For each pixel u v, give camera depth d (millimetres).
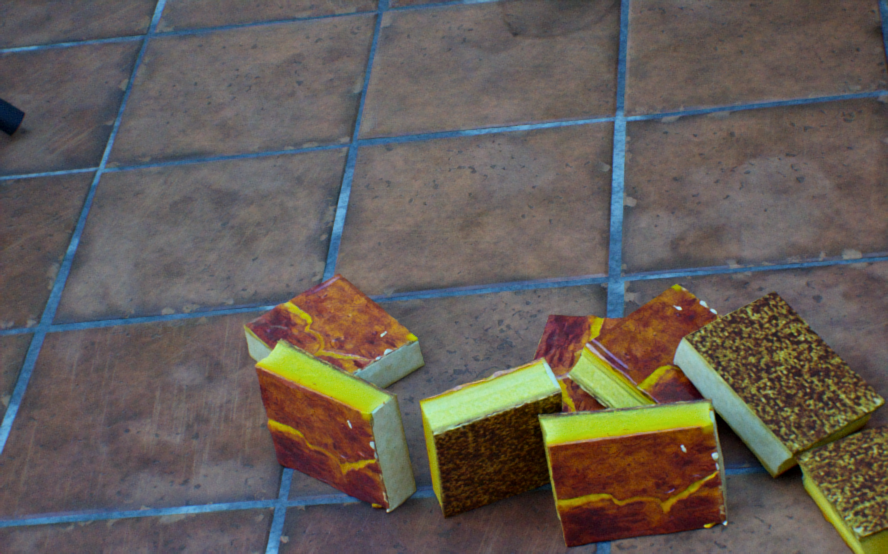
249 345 1547
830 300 1503
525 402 1318
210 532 1420
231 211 1708
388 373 1500
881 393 1419
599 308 1538
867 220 1566
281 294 1611
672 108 1721
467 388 1330
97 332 1612
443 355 1525
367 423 1368
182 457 1484
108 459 1495
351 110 1796
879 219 1564
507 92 1778
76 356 1593
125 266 1673
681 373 1399
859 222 1566
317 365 1409
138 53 1929
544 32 1843
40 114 1872
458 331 1543
